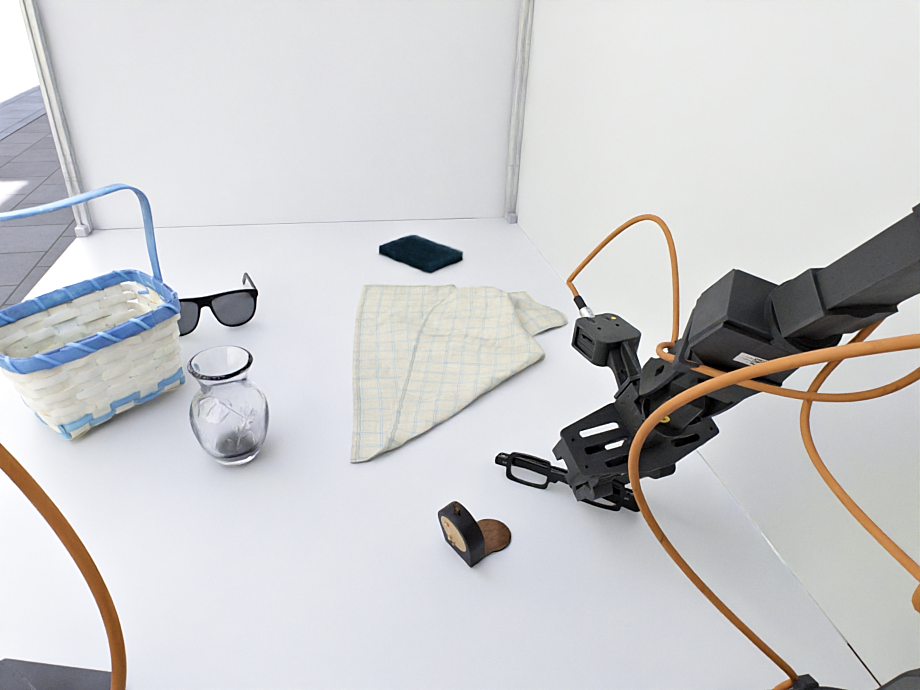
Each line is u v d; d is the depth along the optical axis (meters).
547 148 1.089
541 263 1.120
